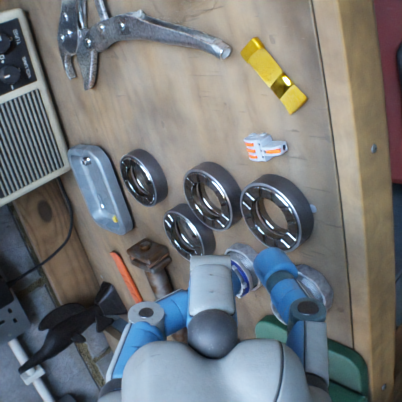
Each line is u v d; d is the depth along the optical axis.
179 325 0.269
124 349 0.238
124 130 0.551
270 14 0.321
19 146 0.629
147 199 0.548
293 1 0.301
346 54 0.295
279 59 0.335
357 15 0.296
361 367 0.420
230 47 0.360
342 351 0.430
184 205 0.523
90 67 0.515
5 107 0.601
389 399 0.483
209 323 0.191
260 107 0.374
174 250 0.603
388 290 0.411
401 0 0.739
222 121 0.416
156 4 0.403
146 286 0.734
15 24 0.578
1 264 0.793
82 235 0.847
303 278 0.414
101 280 0.892
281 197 0.379
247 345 0.187
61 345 0.794
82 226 0.823
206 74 0.401
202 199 0.487
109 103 0.547
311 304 0.264
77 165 0.670
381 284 0.397
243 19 0.341
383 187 0.363
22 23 0.585
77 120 0.634
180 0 0.379
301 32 0.310
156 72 0.452
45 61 0.624
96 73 0.537
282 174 0.392
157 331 0.254
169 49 0.420
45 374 0.891
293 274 0.303
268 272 0.298
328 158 0.347
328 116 0.329
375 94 0.329
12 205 0.788
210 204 0.486
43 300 0.862
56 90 0.640
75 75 0.569
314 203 0.381
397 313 0.924
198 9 0.369
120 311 0.860
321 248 0.400
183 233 0.556
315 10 0.293
